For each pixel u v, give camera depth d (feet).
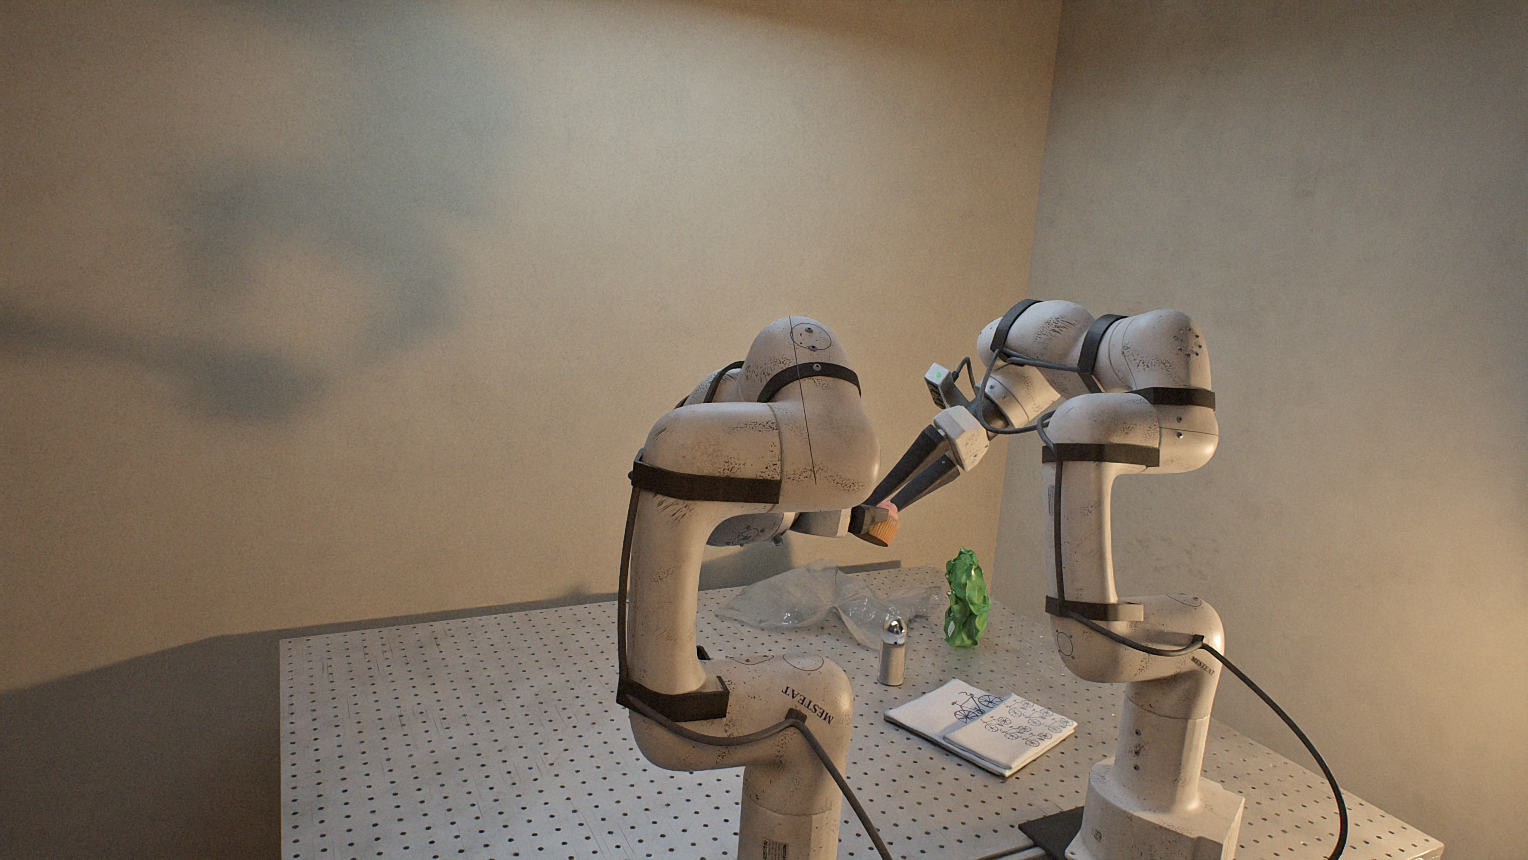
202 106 4.257
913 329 6.314
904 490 3.941
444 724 3.947
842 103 5.726
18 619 4.334
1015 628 5.411
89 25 4.016
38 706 4.441
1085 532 2.851
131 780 4.690
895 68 5.844
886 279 6.133
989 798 3.688
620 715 4.123
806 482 2.137
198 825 4.878
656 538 2.081
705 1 5.212
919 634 5.238
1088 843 3.170
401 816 3.322
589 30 4.960
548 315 5.170
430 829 3.262
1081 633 2.856
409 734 3.852
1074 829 3.322
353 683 4.238
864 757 3.922
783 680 2.301
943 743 4.022
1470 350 4.227
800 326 2.359
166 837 4.819
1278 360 5.037
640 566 2.133
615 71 5.066
